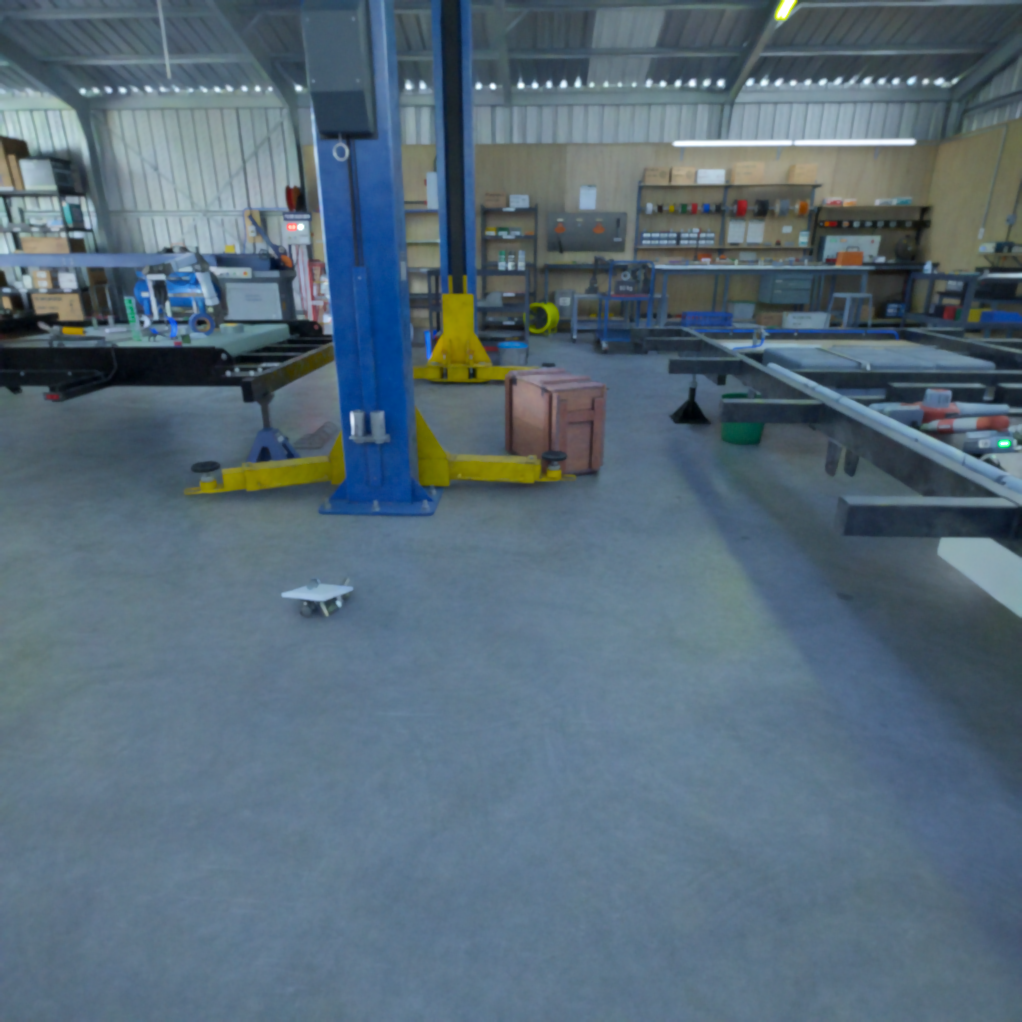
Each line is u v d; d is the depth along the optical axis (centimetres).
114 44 816.7
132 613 204.1
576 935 107.6
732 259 923.4
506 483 319.8
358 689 168.4
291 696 165.8
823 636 191.7
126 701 163.9
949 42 794.0
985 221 784.3
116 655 182.7
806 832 126.8
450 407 478.4
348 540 256.1
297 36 792.8
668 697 165.4
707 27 766.7
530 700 164.3
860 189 902.5
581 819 129.7
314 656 182.3
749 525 270.2
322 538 257.9
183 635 192.3
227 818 129.9
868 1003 97.8
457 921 109.9
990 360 367.7
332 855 121.9
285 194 904.9
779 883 116.5
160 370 336.0
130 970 102.4
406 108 915.5
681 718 157.9
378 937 107.3
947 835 126.1
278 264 820.5
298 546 250.9
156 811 131.6
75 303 946.5
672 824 128.5
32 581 224.1
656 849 123.1
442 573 229.6
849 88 877.9
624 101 900.2
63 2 735.6
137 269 1009.9
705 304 965.5
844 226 895.7
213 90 918.4
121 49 828.2
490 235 901.9
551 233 938.4
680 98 895.9
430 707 161.7
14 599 212.4
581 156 903.3
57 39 804.5
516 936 107.4
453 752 147.1
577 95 900.1
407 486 285.7
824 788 137.2
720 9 734.4
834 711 160.3
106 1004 97.7
